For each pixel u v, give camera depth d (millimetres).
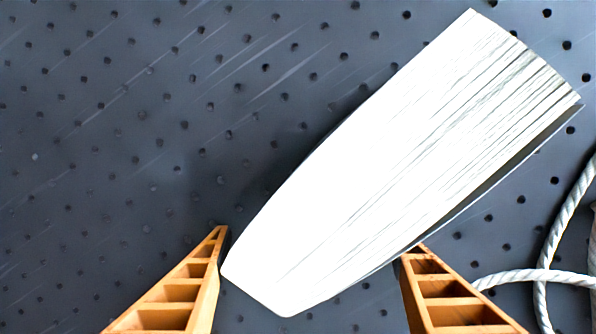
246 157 308
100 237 335
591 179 267
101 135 323
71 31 315
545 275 272
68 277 345
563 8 263
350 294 310
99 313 345
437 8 274
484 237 290
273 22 292
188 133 312
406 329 307
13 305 358
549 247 277
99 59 315
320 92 293
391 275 303
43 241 344
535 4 265
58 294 349
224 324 329
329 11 285
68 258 342
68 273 344
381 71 285
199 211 319
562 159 275
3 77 330
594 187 274
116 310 342
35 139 332
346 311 312
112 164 325
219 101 305
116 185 327
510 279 280
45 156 333
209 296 122
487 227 288
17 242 348
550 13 266
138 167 322
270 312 321
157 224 326
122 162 323
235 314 326
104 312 344
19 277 353
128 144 321
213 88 305
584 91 267
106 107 319
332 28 286
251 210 313
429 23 276
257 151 306
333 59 289
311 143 299
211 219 318
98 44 313
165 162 318
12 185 341
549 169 277
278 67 295
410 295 118
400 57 282
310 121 297
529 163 279
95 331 348
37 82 325
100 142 324
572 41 265
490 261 291
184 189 318
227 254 145
